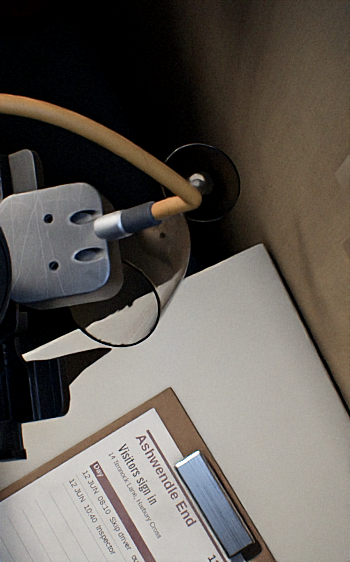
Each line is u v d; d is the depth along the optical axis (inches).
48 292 13.42
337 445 31.27
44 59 63.77
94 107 63.23
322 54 17.73
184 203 12.47
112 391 31.58
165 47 34.83
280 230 29.39
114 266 13.65
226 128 30.41
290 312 31.96
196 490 30.45
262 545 30.63
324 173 21.39
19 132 62.98
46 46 63.91
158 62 38.19
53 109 11.16
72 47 63.89
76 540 30.63
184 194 12.27
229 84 26.93
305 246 26.89
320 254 25.50
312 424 31.38
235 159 31.35
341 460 31.19
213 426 31.38
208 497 30.41
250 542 30.19
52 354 31.78
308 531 30.84
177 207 12.53
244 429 31.36
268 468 31.16
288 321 31.92
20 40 63.99
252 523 30.75
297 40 18.84
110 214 13.29
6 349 16.19
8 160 17.19
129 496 30.84
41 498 30.84
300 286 30.38
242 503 30.99
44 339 60.83
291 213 26.71
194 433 31.19
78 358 17.72
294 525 30.87
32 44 63.94
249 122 26.64
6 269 12.42
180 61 33.08
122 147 11.60
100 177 62.48
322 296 27.74
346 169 19.07
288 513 30.93
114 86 61.60
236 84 26.05
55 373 16.15
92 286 13.30
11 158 17.15
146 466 30.98
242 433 31.34
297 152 22.90
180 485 30.89
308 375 31.63
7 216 13.72
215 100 30.07
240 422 31.40
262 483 31.09
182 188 12.21
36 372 15.92
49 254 13.50
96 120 63.09
